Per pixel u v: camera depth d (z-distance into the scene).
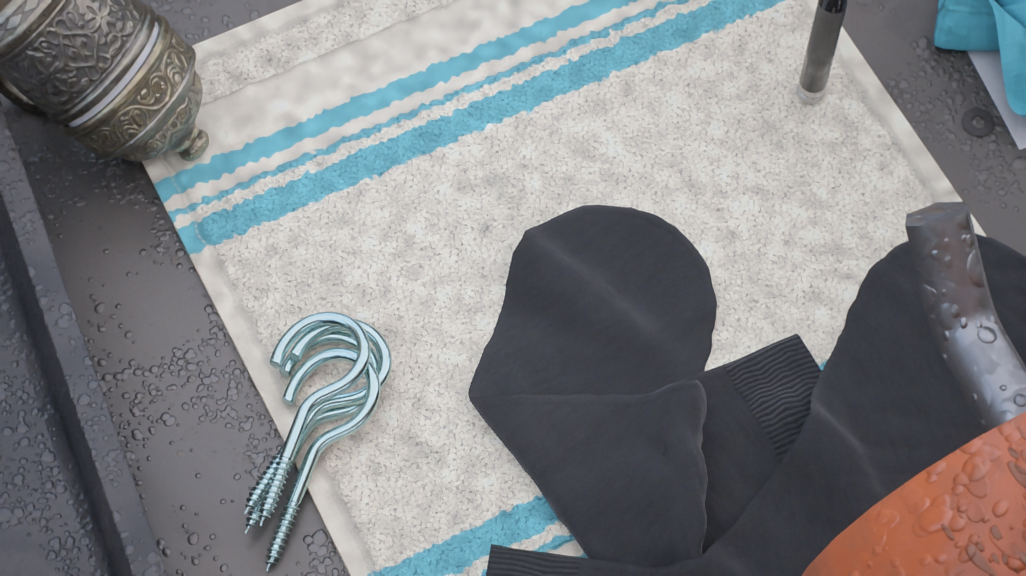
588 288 0.942
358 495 0.910
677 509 0.885
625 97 0.998
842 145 0.989
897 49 1.017
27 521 0.901
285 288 0.952
